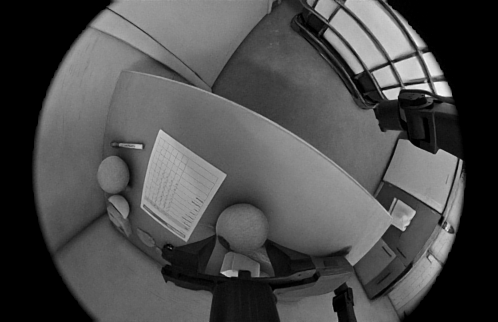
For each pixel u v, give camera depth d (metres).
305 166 0.193
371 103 0.631
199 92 0.168
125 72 0.146
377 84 0.418
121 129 0.187
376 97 0.517
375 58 0.295
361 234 0.235
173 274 0.085
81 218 0.161
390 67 0.244
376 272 0.465
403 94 0.075
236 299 0.061
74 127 0.100
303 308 0.336
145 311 0.128
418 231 0.282
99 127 0.194
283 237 0.236
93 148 0.195
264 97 0.816
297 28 0.549
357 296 0.395
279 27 0.606
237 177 0.203
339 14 0.217
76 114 0.092
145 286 0.206
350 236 0.236
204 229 0.239
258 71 0.758
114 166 0.153
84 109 0.113
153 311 0.145
